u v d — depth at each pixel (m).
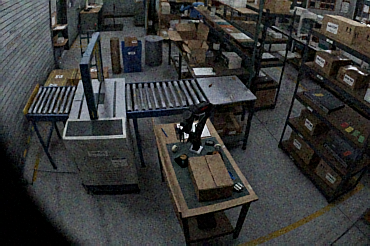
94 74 3.427
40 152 1.997
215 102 2.554
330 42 2.288
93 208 1.639
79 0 6.217
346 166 2.161
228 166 1.709
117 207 1.778
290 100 4.509
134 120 2.172
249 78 3.427
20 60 2.151
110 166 1.746
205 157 1.577
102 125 1.762
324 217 2.002
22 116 2.000
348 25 2.163
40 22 2.938
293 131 3.021
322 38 2.391
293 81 5.341
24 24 2.271
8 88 1.703
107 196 1.866
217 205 1.333
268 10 3.304
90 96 1.717
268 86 3.887
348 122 2.320
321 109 2.542
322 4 9.471
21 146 1.751
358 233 1.703
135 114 2.153
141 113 2.179
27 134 2.037
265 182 2.530
